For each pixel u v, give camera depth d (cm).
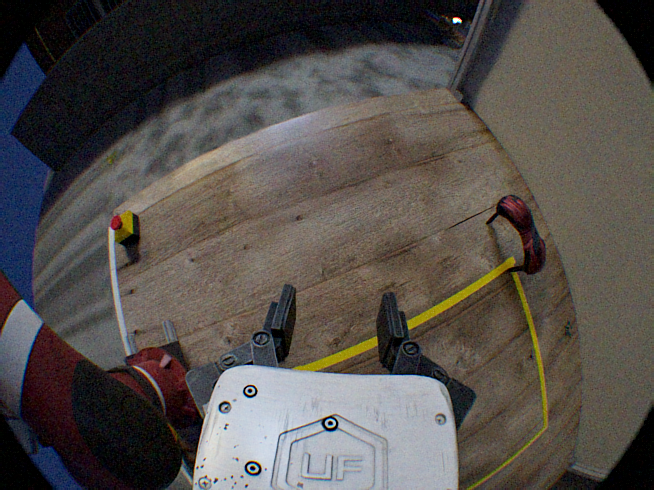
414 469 5.2
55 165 173.6
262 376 8.6
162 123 177.9
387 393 8.1
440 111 62.0
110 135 183.7
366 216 52.8
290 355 45.3
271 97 177.3
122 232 47.7
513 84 41.5
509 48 34.2
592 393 28.5
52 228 155.0
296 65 190.7
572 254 43.1
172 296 48.7
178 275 50.0
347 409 7.5
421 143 58.3
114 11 68.3
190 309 47.9
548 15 13.8
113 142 179.1
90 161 175.7
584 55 12.7
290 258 50.7
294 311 16.0
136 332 46.1
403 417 7.2
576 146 31.0
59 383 6.1
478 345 44.3
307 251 51.0
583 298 39.7
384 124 60.1
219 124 171.0
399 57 195.4
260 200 54.4
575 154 32.4
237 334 46.5
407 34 215.5
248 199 54.6
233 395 7.7
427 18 197.8
